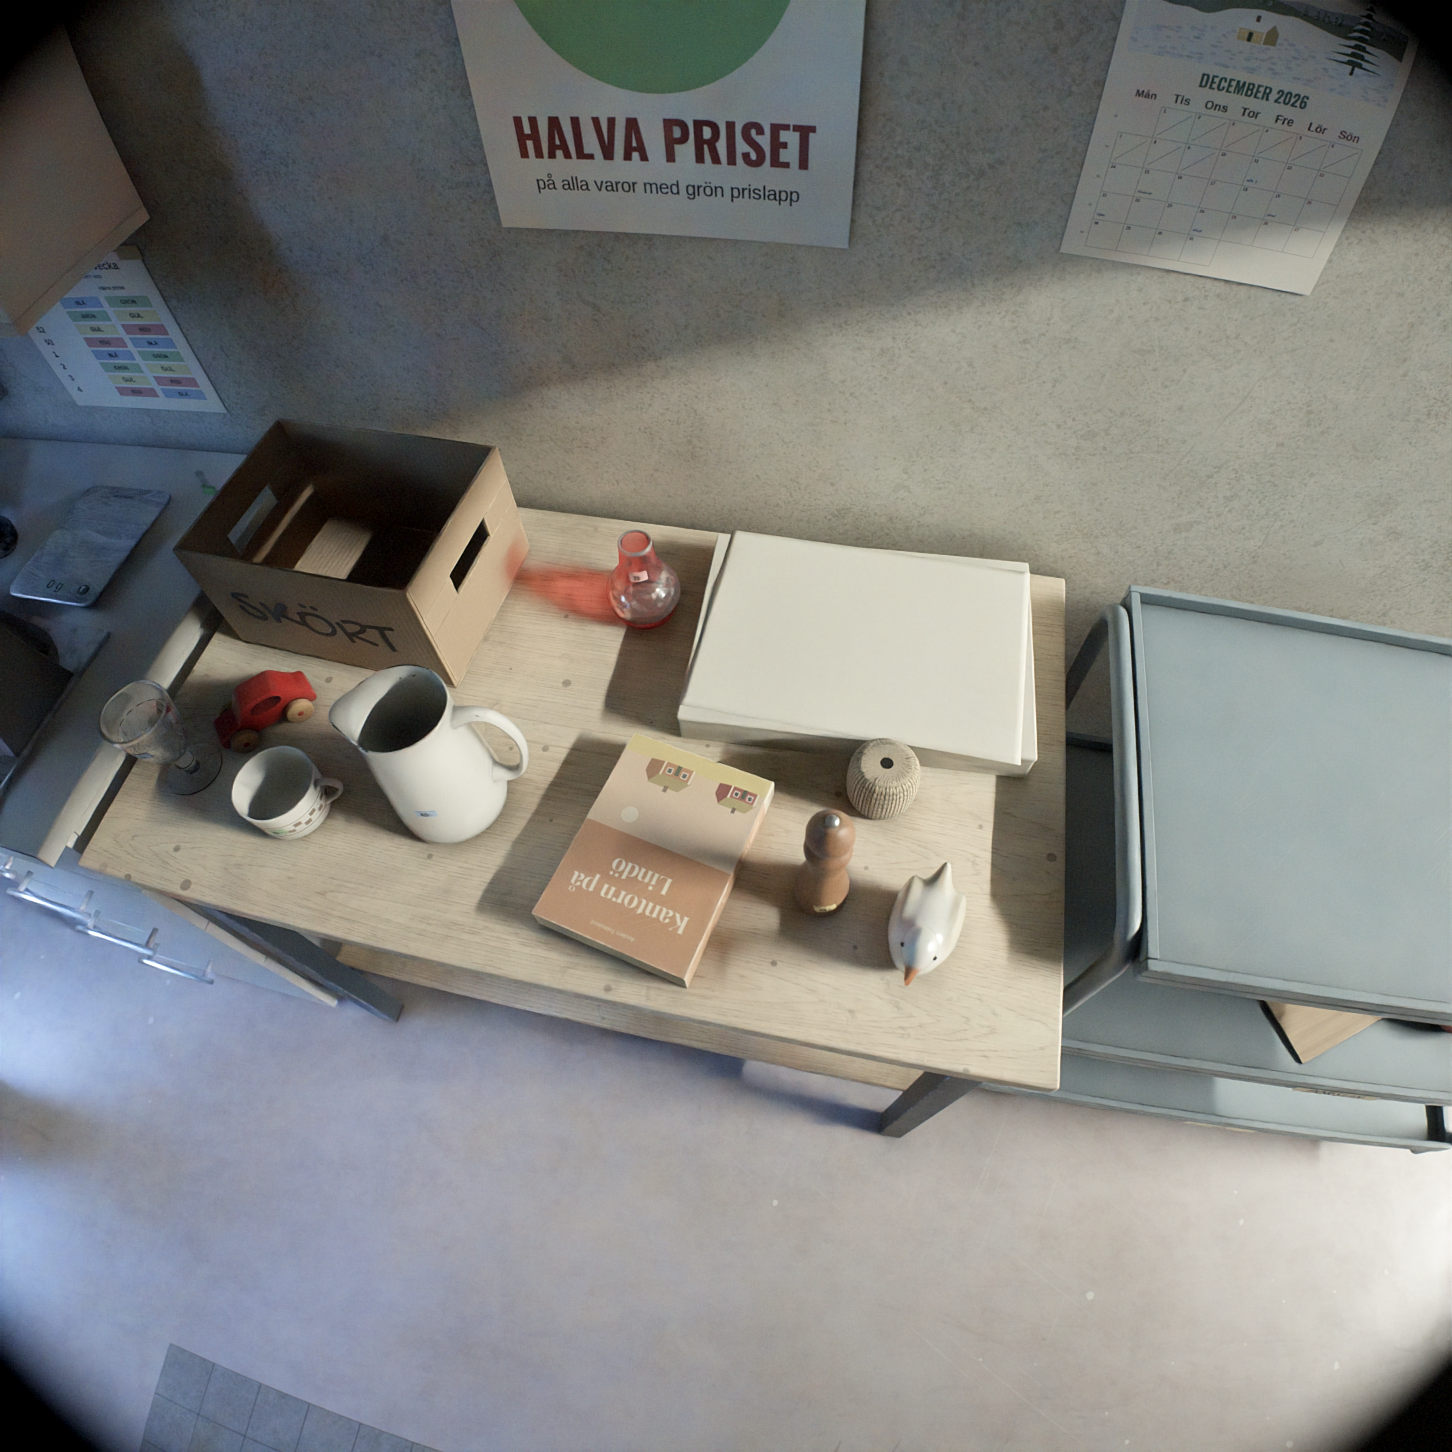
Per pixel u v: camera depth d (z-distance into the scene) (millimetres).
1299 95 583
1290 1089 1311
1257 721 917
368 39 701
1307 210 658
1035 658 1022
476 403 1064
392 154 797
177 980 1699
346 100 754
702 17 640
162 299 1002
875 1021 800
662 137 733
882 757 871
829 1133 1514
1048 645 1031
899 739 914
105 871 909
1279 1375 1243
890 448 990
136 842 928
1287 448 863
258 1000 1675
